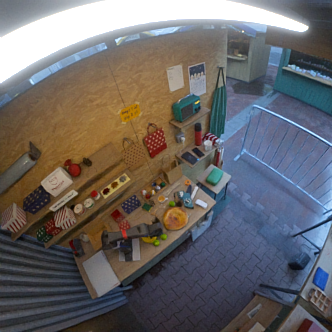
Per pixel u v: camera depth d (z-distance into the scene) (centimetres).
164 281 156.7
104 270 99.2
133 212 131.3
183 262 169.0
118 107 83.1
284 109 337.5
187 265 165.7
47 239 84.0
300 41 56.8
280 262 140.1
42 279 69.4
